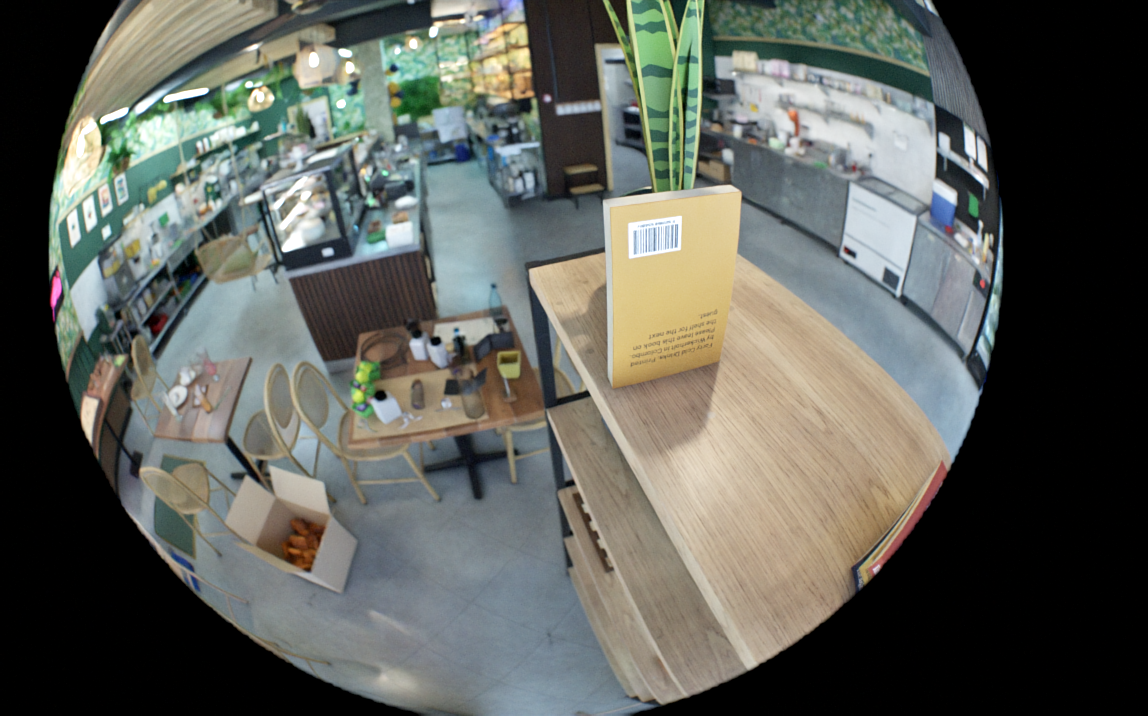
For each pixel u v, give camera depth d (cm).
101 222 240.2
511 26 528.1
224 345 330.5
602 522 55.7
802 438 29.3
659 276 36.8
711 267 37.1
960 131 137.9
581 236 470.1
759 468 28.2
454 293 388.2
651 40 40.7
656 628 32.8
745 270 59.4
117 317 261.6
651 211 34.1
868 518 15.9
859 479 21.1
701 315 39.4
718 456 31.0
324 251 258.0
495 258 445.2
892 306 248.5
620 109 814.5
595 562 74.3
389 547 154.7
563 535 113.0
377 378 172.9
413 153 588.8
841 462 24.3
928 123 184.7
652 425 36.5
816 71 356.1
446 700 54.2
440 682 70.2
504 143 575.3
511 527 168.3
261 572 114.3
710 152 565.7
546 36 492.3
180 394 152.4
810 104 375.4
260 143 839.6
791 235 406.8
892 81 233.5
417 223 305.2
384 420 145.0
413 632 103.5
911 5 101.7
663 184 50.1
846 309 268.5
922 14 107.0
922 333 199.6
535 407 150.9
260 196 446.7
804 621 8.5
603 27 502.6
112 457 111.8
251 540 112.5
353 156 322.3
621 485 62.4
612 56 906.7
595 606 84.1
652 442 34.5
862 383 31.9
